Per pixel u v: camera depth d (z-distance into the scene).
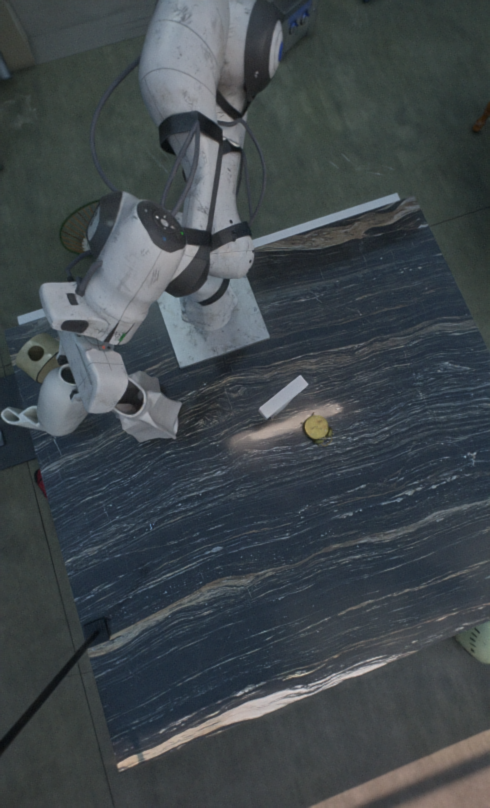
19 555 1.765
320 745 1.644
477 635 1.572
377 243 1.171
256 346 1.113
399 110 2.187
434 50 2.259
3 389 1.884
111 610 0.990
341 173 2.115
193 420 1.075
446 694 1.681
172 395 1.087
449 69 2.237
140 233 0.401
